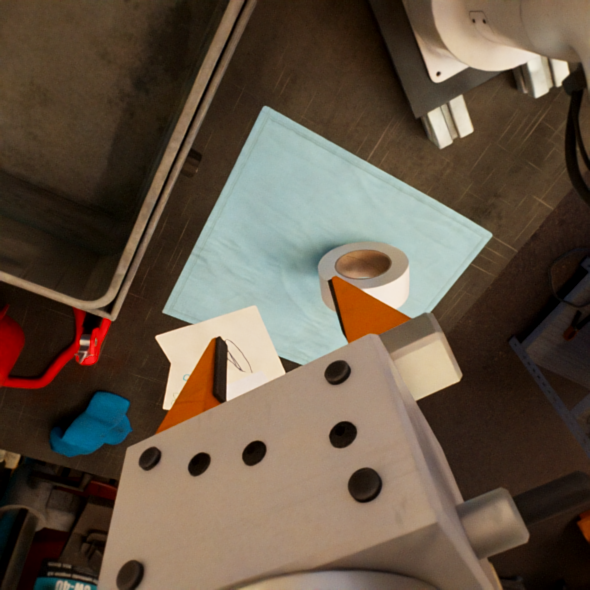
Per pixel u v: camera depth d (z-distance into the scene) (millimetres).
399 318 141
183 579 89
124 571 95
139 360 686
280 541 85
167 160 271
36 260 324
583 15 229
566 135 303
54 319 633
